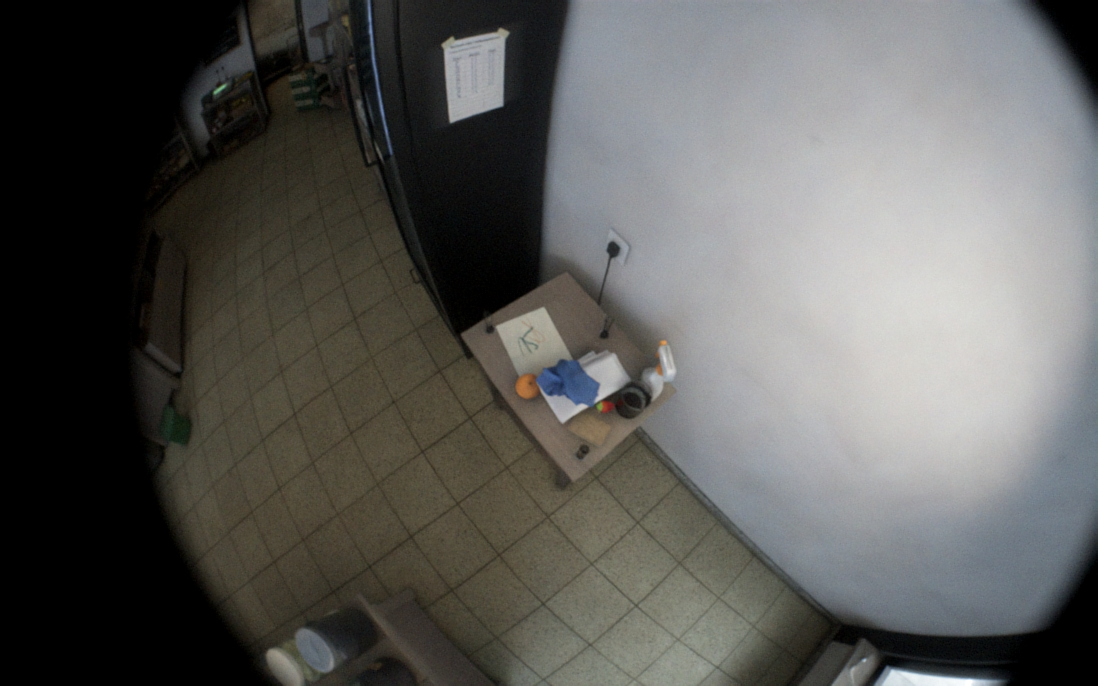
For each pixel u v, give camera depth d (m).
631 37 0.576
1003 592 0.422
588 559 1.354
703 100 0.569
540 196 1.146
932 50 0.249
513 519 1.364
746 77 0.484
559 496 1.473
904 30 0.260
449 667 0.751
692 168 0.684
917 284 0.458
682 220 0.787
